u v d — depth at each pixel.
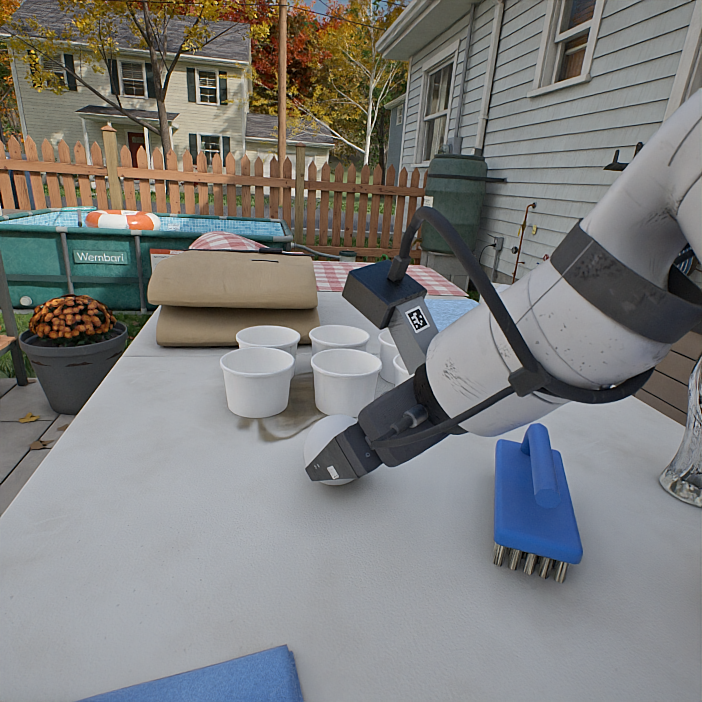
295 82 32.511
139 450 0.467
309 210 4.817
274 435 0.511
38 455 1.664
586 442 0.541
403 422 0.279
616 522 0.411
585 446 0.533
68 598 0.304
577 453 0.517
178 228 4.478
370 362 0.599
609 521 0.412
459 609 0.315
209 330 0.735
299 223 4.809
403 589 0.328
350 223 4.941
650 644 0.300
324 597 0.317
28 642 0.274
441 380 0.262
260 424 0.531
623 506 0.433
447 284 1.339
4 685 0.251
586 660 0.287
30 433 1.793
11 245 3.065
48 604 0.299
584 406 0.634
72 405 1.915
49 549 0.341
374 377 0.555
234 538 0.363
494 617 0.311
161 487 0.415
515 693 0.265
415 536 0.378
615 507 0.431
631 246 0.195
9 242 3.059
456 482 0.451
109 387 0.594
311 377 0.666
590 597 0.332
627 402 0.656
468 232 4.357
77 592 0.308
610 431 0.571
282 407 0.560
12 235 3.051
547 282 0.210
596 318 0.192
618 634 0.305
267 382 0.527
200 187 4.549
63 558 0.334
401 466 0.471
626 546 0.383
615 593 0.337
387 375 0.666
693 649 0.299
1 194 4.456
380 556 0.355
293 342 0.623
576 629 0.307
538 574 0.349
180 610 0.301
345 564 0.346
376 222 4.988
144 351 0.718
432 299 1.157
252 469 0.449
